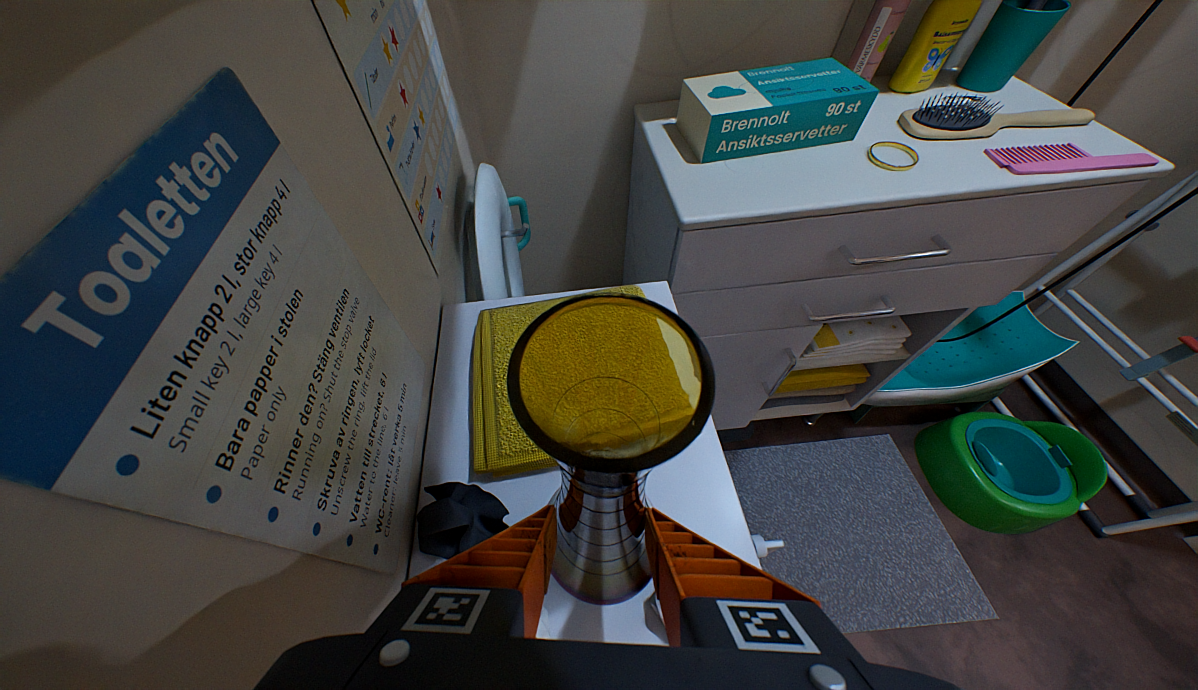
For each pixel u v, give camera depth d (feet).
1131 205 3.127
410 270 1.015
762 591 0.394
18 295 0.273
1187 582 3.018
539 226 2.843
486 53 1.971
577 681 0.243
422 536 0.782
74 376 0.299
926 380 3.387
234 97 0.484
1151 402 3.293
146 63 0.386
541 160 2.444
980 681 2.786
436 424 0.998
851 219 1.663
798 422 3.975
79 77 0.328
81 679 0.289
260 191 0.511
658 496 0.859
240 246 0.469
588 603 0.755
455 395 1.043
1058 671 2.786
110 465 0.316
